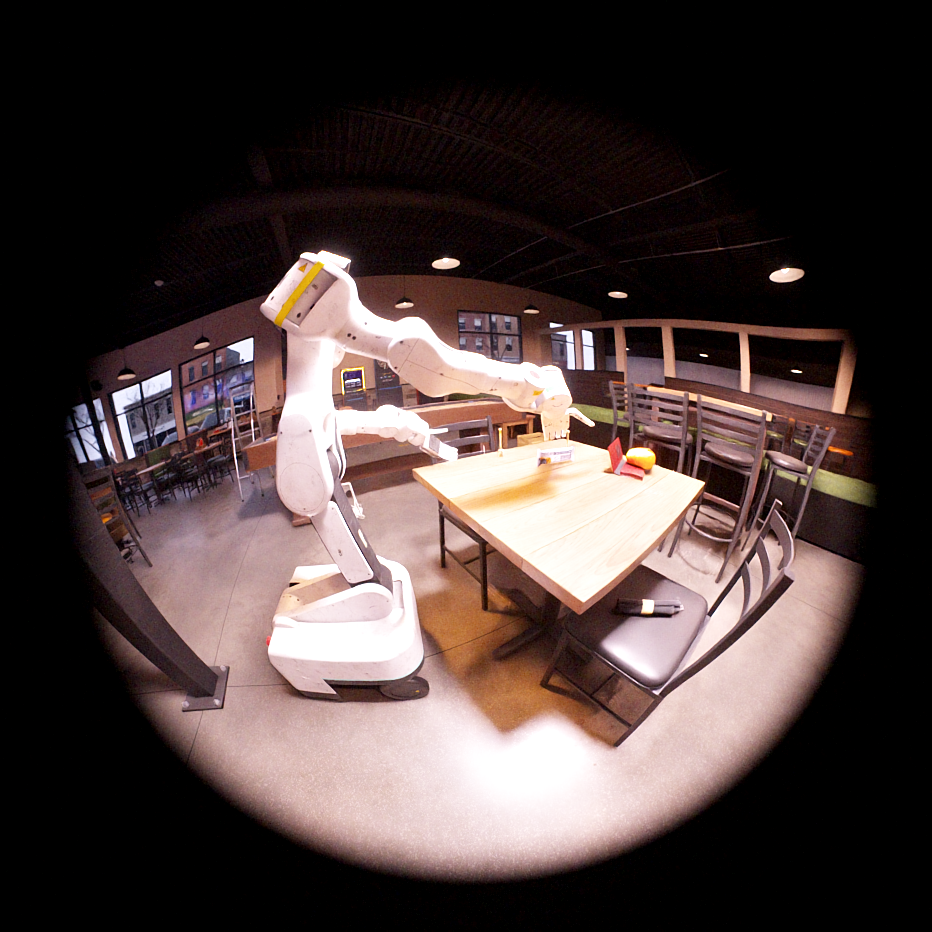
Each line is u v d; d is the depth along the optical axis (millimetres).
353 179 1783
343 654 598
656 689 365
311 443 538
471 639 1069
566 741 517
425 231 4143
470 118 999
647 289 4758
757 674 396
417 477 944
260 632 918
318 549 1748
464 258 5975
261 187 1035
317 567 991
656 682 364
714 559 1212
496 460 1019
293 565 1537
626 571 410
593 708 629
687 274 4054
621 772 331
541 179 2153
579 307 8810
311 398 546
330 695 645
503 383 557
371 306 5790
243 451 1609
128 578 291
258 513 2283
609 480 776
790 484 1039
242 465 4456
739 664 487
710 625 773
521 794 341
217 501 2589
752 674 410
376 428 918
